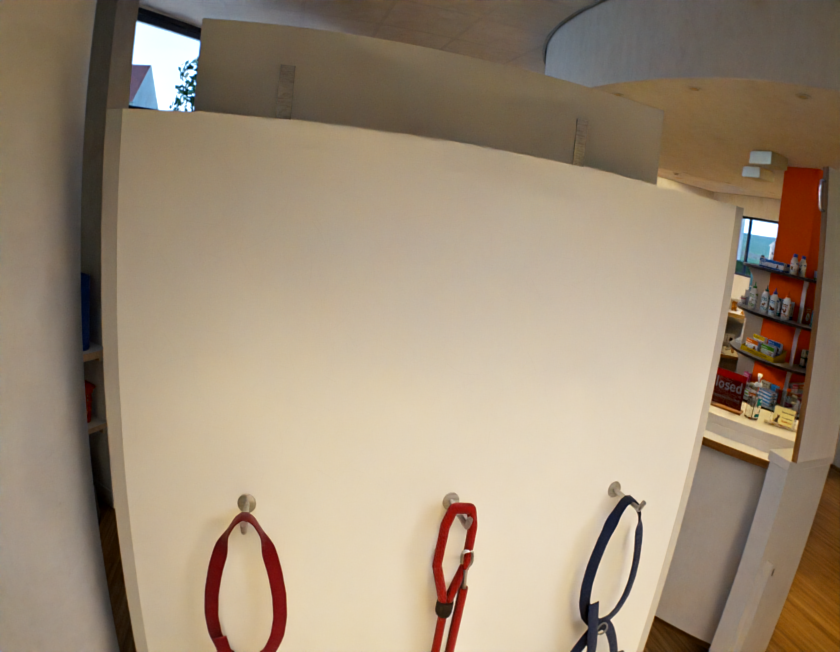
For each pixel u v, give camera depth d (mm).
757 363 3948
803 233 3498
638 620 1150
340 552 894
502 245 850
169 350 746
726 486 2182
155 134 676
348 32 4007
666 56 2298
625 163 1189
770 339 3821
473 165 809
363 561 910
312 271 780
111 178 671
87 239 2592
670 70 2287
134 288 713
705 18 2094
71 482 811
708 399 1050
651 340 972
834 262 1662
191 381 765
